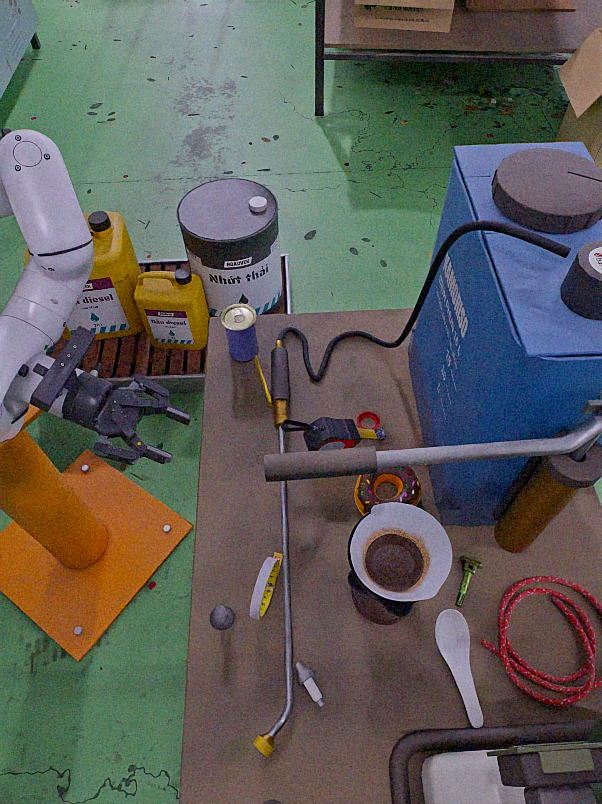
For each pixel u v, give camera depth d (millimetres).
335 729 688
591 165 609
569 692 699
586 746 427
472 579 788
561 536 821
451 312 715
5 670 1339
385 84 2868
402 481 839
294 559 810
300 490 871
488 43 2468
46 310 796
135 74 2984
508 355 536
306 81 2901
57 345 1813
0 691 1313
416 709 699
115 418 801
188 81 2928
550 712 693
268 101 2795
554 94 2785
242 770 666
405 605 676
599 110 2013
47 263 748
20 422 828
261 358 1021
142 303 1622
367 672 724
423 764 619
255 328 983
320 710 700
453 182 679
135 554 1482
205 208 1625
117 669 1336
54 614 1398
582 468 569
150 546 1493
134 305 1730
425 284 738
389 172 2437
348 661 732
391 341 1037
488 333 584
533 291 543
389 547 690
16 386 782
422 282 2051
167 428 1718
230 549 820
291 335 1051
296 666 716
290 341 1042
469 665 713
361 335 1039
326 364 1003
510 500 726
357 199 2334
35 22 3054
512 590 771
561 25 2561
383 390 975
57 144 2618
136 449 802
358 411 952
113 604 1409
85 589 1432
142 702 1295
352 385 983
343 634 751
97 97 2856
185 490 1599
